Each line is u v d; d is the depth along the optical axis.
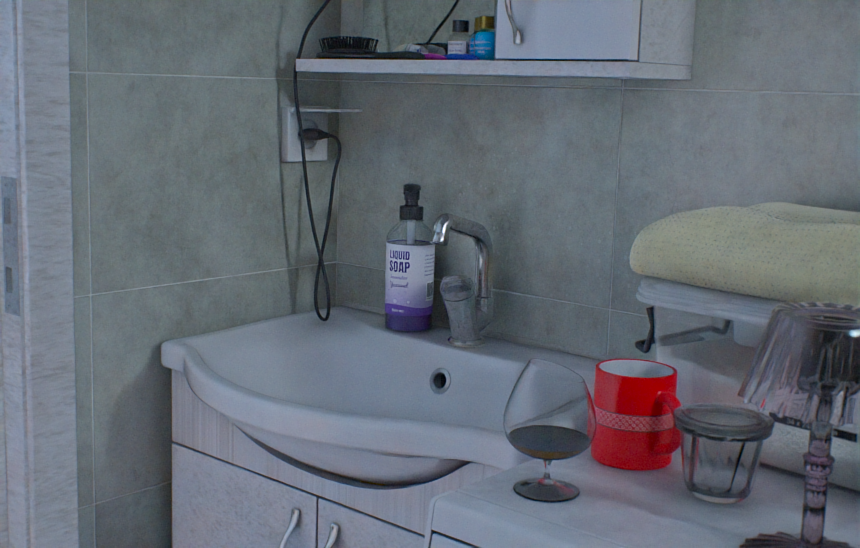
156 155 1.615
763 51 1.382
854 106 1.315
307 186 1.746
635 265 1.176
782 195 1.384
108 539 1.637
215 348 1.648
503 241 1.676
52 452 1.532
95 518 1.617
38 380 1.502
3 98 1.456
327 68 1.670
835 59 1.324
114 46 1.541
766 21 1.375
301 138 1.733
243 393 1.376
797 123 1.362
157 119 1.608
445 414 1.602
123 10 1.544
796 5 1.349
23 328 1.490
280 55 1.765
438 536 1.005
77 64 1.502
